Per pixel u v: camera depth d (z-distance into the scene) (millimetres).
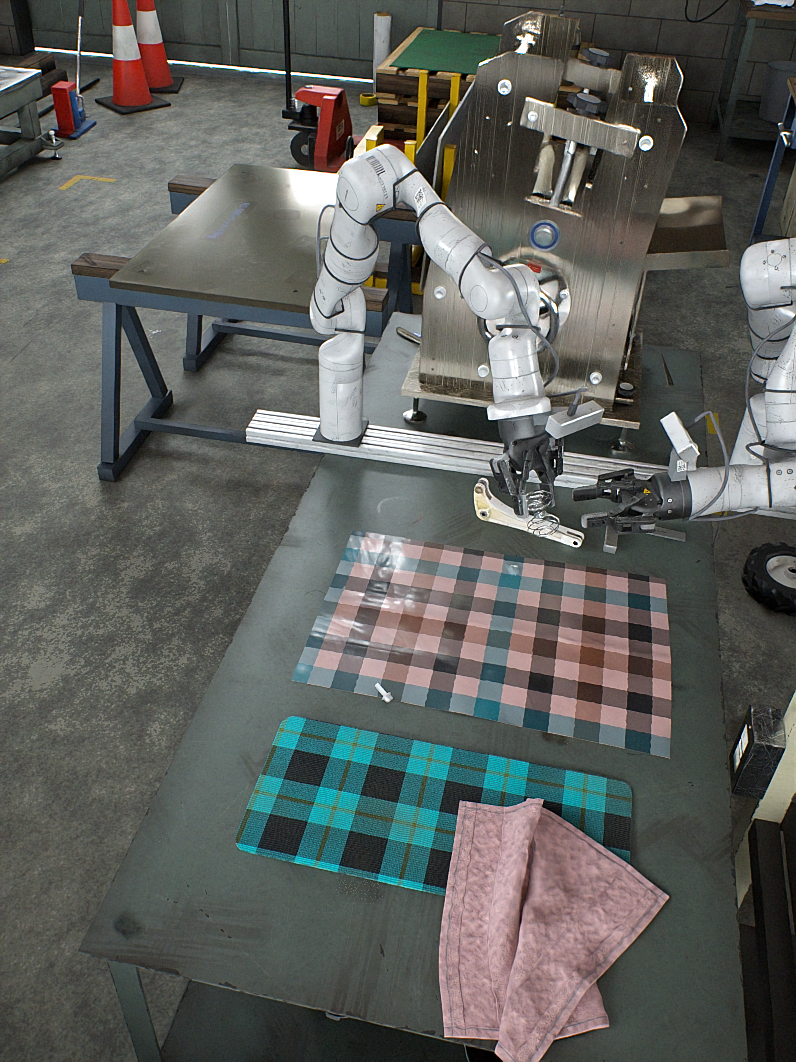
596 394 2097
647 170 1791
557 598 1753
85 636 2490
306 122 5246
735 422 3433
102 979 1802
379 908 1270
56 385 3453
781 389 1433
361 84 6742
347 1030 1567
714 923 1271
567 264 1933
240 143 5651
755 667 2495
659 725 1530
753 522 2979
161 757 2202
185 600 2610
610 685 1592
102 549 2761
